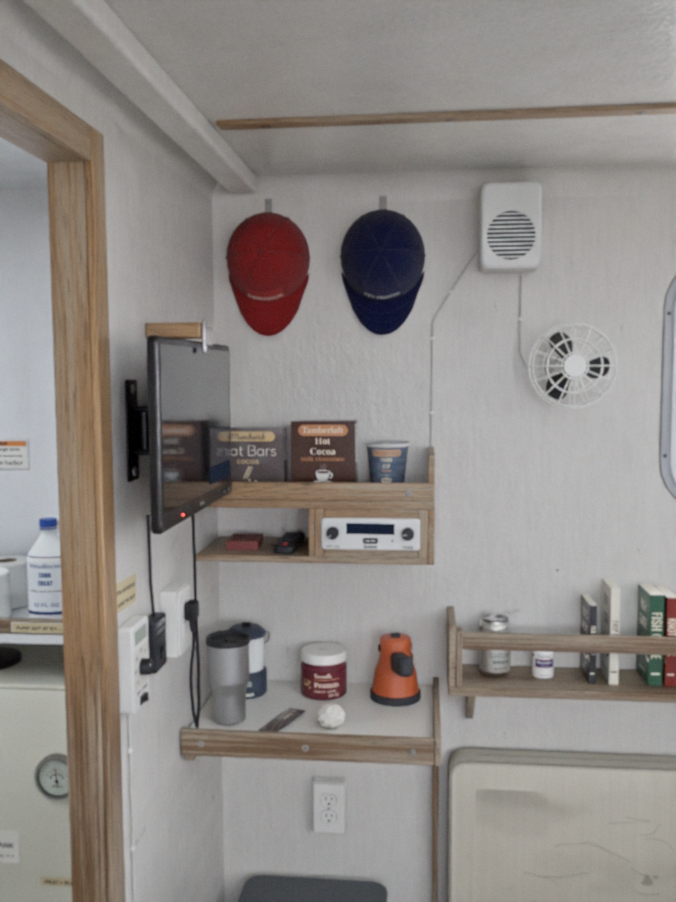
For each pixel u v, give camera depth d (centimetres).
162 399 125.4
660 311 181.8
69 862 177.9
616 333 183.2
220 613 197.9
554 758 187.2
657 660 178.0
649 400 183.7
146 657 138.3
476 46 111.4
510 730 193.2
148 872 147.8
